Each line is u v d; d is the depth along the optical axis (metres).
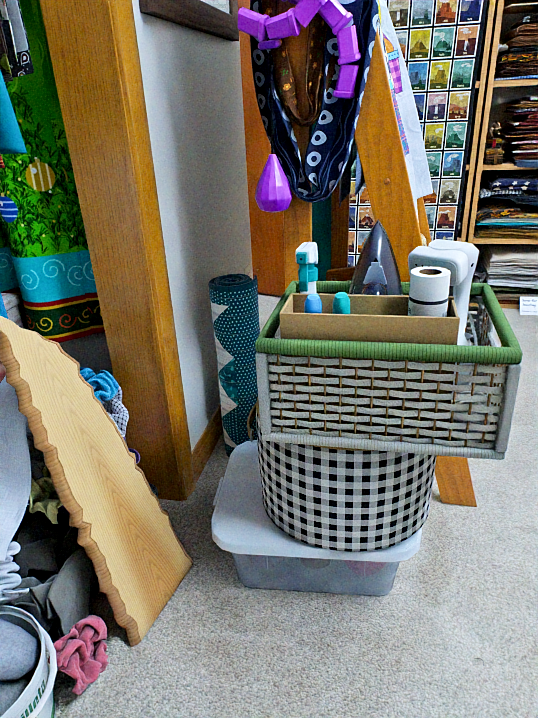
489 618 0.978
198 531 1.207
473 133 2.084
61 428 0.878
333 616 0.995
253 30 0.853
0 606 0.851
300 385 0.794
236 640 0.959
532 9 2.001
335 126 0.937
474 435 0.766
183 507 1.281
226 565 1.115
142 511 1.008
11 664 0.768
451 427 0.766
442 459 1.203
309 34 0.871
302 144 0.958
